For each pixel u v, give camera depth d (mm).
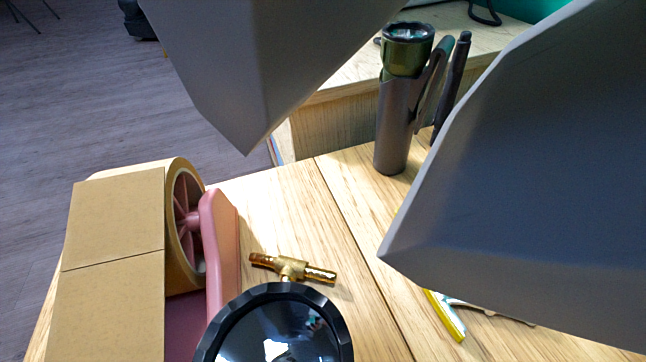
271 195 299
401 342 198
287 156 627
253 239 263
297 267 226
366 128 397
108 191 161
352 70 355
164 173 167
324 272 224
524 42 71
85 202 158
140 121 1789
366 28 54
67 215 1282
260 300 84
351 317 211
